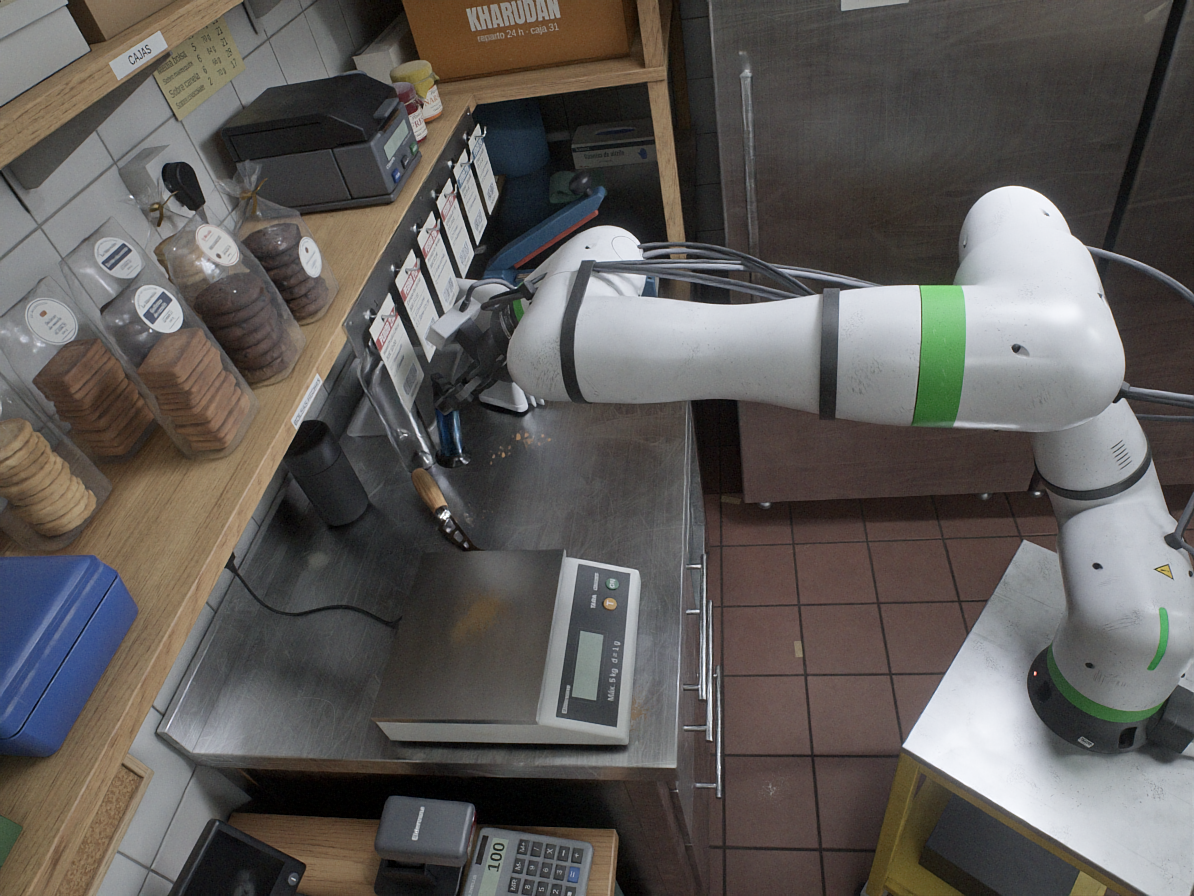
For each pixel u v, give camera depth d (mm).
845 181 1420
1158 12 1174
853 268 1548
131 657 580
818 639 1917
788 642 1925
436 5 1338
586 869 903
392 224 1040
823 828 1602
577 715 855
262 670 1024
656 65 1318
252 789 1033
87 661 554
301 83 1109
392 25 1523
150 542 669
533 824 1053
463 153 1251
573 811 1003
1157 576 814
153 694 573
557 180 1893
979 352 606
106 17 595
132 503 710
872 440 1878
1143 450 881
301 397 793
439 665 900
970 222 766
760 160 1406
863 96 1310
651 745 869
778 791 1671
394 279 1013
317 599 1098
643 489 1151
